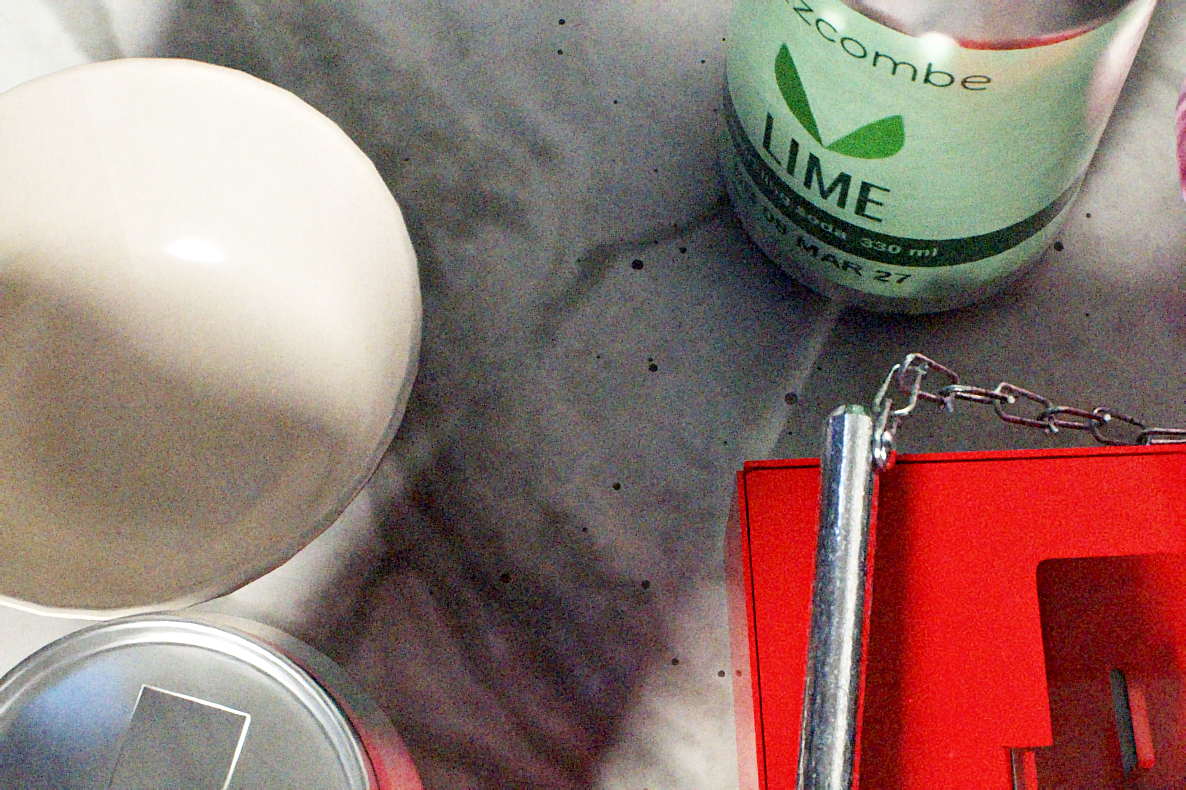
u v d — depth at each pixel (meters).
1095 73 0.347
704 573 0.417
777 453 0.423
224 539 0.406
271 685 0.287
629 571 0.417
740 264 0.434
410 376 0.372
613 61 0.446
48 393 0.415
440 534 0.418
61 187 0.404
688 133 0.441
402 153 0.439
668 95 0.444
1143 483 0.380
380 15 0.448
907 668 0.371
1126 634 0.414
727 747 0.408
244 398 0.415
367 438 0.382
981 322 0.432
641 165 0.439
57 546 0.403
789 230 0.405
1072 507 0.379
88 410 0.414
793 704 0.369
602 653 0.412
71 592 0.381
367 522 0.418
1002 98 0.343
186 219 0.415
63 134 0.396
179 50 0.445
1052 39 0.329
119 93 0.392
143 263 0.419
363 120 0.441
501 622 0.414
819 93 0.358
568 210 0.436
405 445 0.422
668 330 0.430
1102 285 0.434
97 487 0.410
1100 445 0.425
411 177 0.438
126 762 0.283
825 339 0.430
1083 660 0.412
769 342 0.430
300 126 0.388
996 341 0.431
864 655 0.360
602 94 0.443
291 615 0.413
